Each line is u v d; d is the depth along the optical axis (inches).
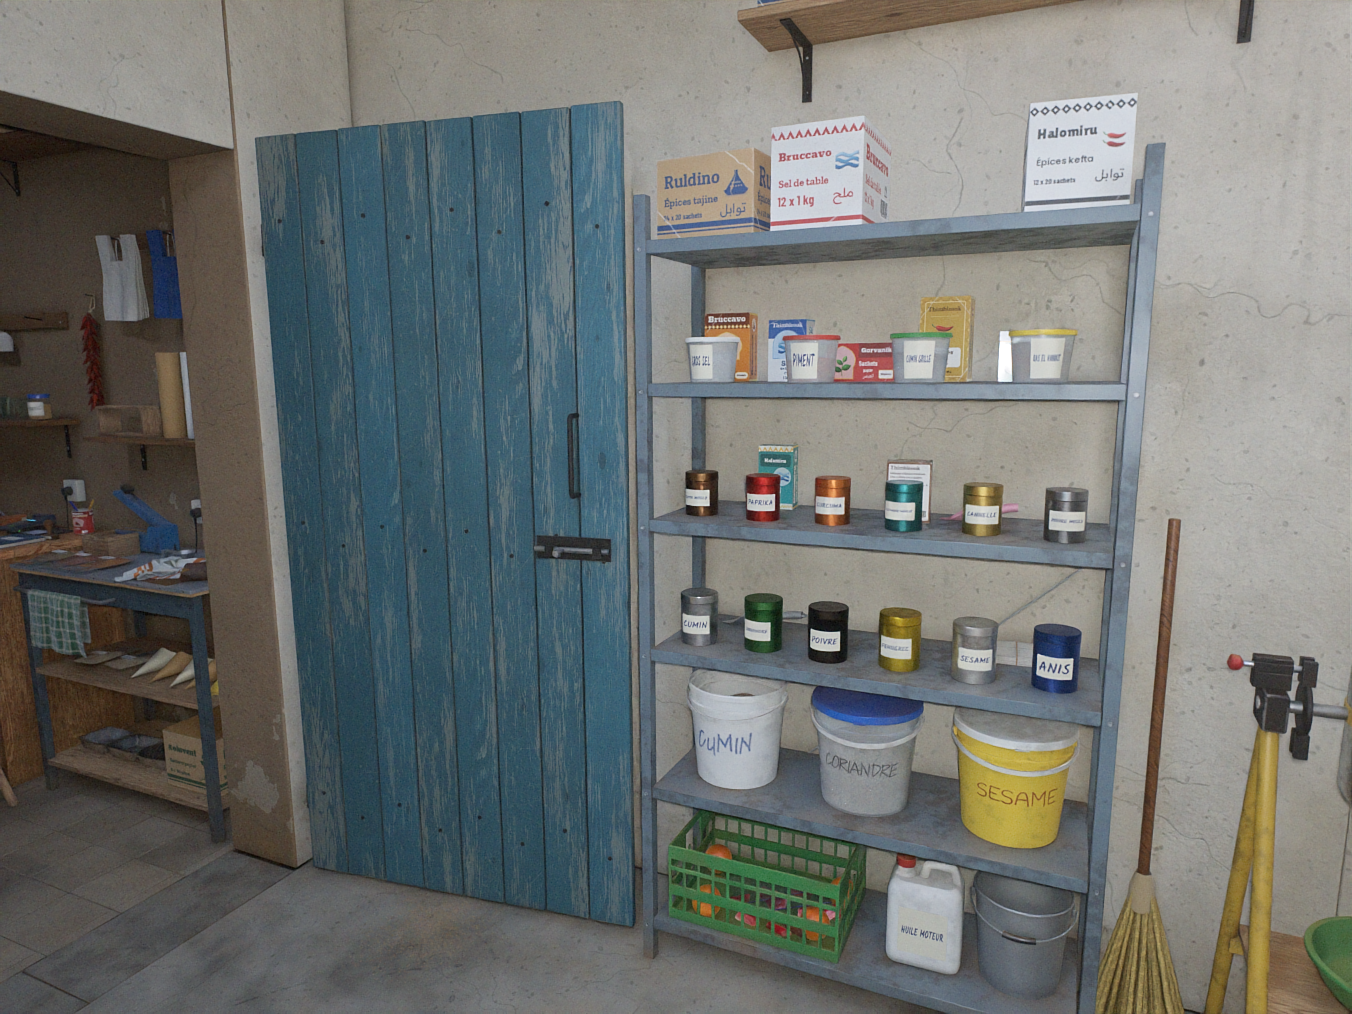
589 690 89.98
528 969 87.60
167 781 118.13
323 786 102.19
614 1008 82.18
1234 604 74.82
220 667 105.54
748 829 98.11
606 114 79.98
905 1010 81.67
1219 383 72.84
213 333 97.35
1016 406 79.70
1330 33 66.42
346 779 101.06
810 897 90.39
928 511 78.29
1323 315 69.22
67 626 113.91
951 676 75.50
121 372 131.40
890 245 73.19
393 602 95.26
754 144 86.12
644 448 80.46
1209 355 72.84
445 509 91.63
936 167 79.48
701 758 86.73
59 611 114.06
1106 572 77.40
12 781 126.66
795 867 96.35
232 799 108.40
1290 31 67.40
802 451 88.82
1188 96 70.75
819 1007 82.13
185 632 134.36
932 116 78.97
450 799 97.25
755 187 74.18
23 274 137.73
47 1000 83.83
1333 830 74.28
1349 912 74.71
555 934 92.99
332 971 87.51
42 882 103.42
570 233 82.81
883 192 77.29
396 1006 82.64
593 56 91.84
